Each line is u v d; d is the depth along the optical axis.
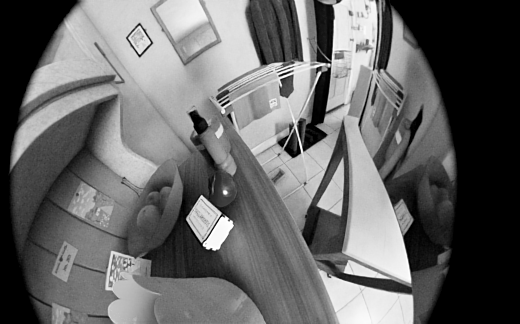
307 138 1.128
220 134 0.227
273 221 0.147
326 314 0.062
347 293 0.393
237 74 0.732
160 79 0.564
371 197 0.102
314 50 0.546
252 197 0.181
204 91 0.769
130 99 0.410
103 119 0.141
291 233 0.127
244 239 0.154
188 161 0.363
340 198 0.727
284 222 0.139
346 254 0.106
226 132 0.335
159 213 0.209
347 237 0.110
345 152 0.188
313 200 0.590
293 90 0.875
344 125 0.197
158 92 0.627
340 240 0.129
